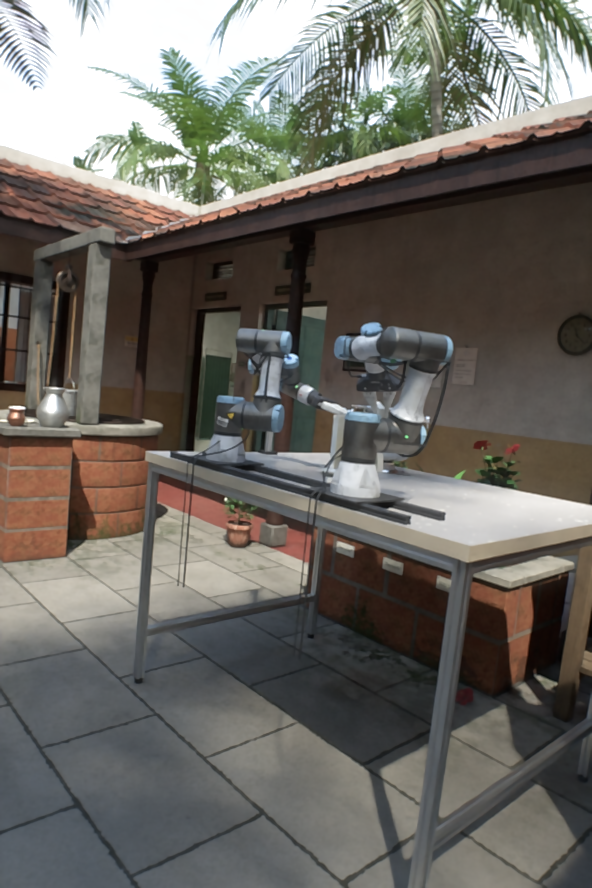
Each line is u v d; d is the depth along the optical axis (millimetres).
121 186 7087
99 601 3044
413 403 1513
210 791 1689
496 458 2694
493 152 2909
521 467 4470
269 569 3900
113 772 1725
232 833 1531
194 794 1669
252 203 4958
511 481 2683
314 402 2071
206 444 11522
